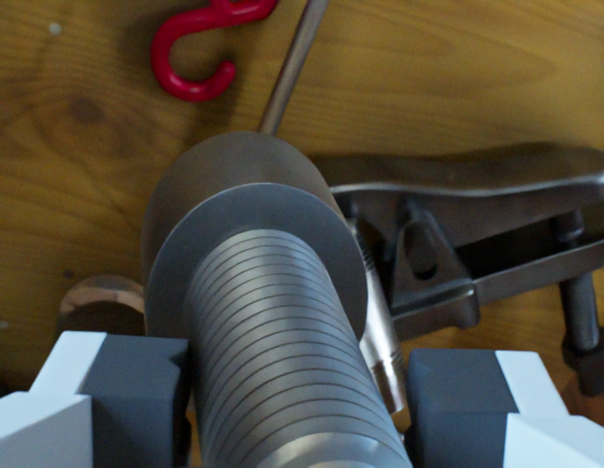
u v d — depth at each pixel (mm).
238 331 105
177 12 419
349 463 84
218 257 121
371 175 450
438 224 458
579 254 466
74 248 492
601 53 452
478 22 436
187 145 461
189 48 430
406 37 437
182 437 112
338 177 451
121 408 97
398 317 466
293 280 113
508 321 555
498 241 486
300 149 469
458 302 463
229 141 137
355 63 443
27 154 455
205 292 117
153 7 416
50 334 527
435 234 452
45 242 488
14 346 530
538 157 465
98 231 487
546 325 560
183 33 416
